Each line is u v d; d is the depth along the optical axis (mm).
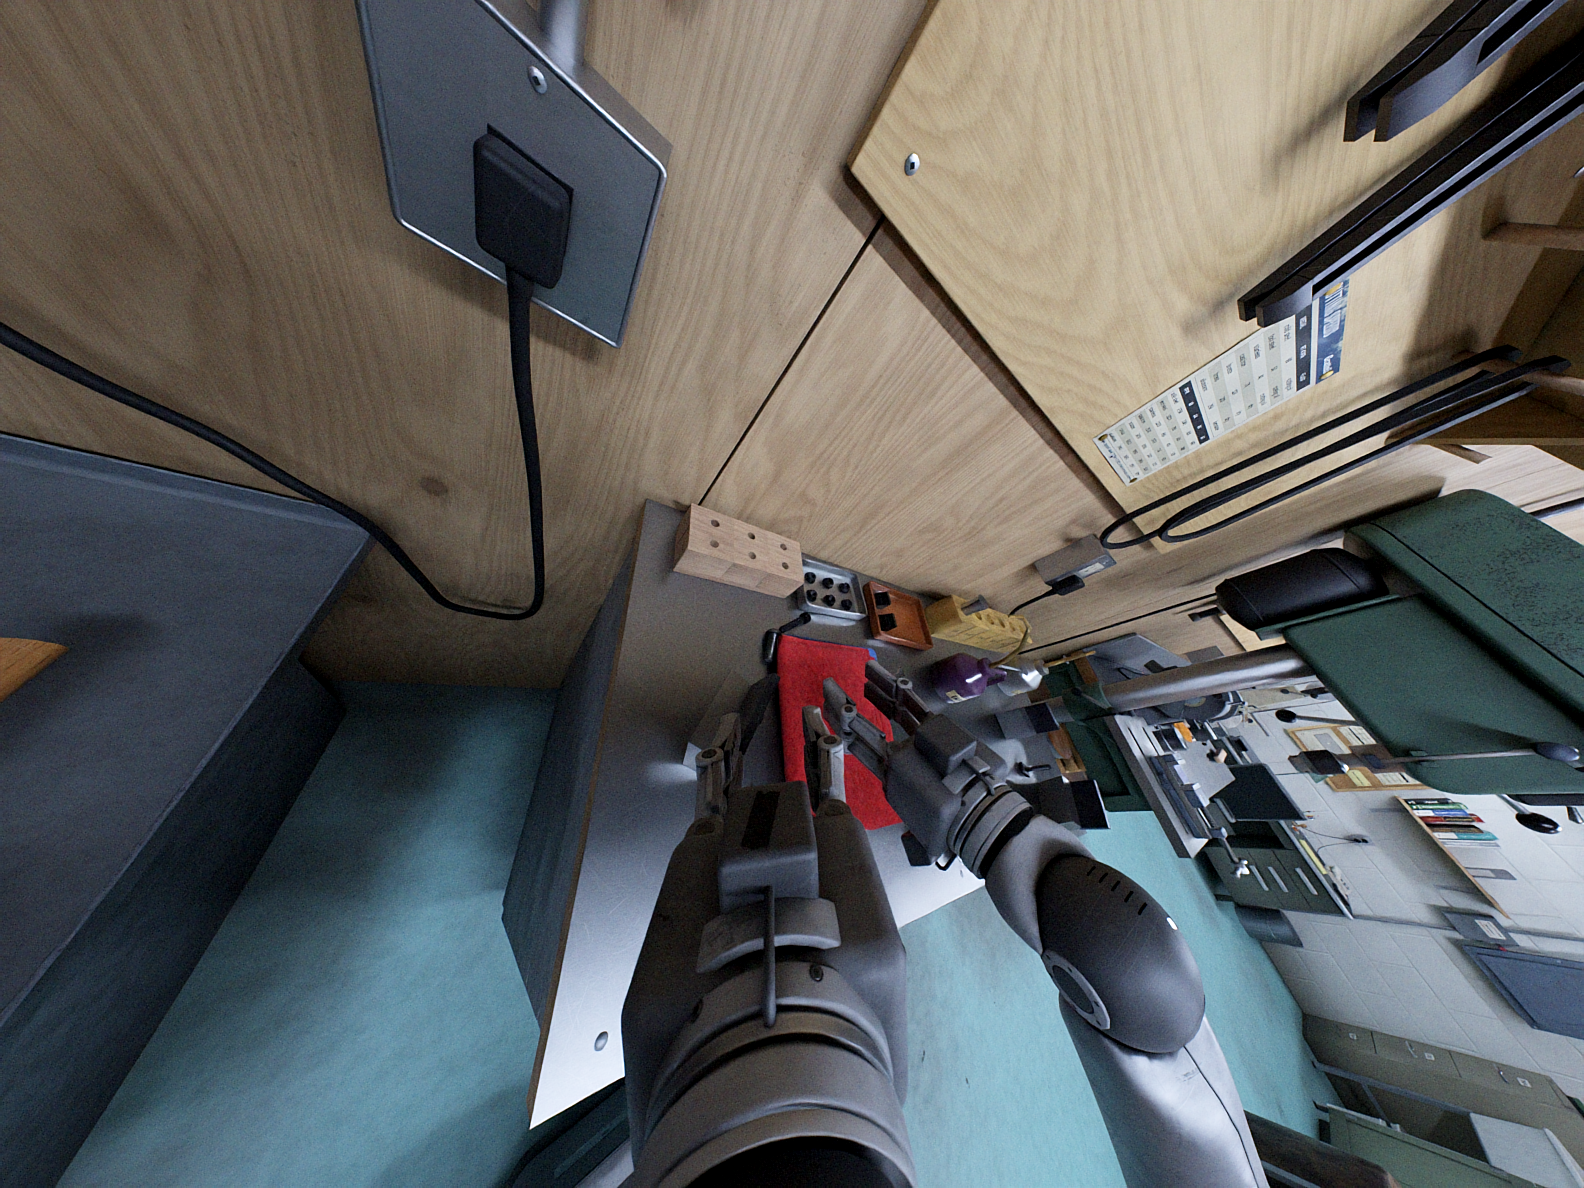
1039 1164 1241
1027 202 246
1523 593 582
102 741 274
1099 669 1371
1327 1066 2833
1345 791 3302
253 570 350
